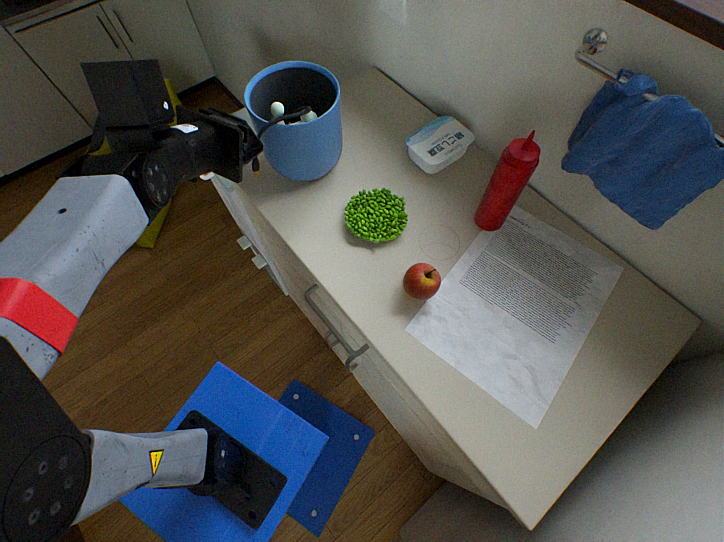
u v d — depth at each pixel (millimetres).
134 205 307
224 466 442
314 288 713
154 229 1602
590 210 637
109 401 1342
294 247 645
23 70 1473
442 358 557
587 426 515
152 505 514
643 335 574
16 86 1494
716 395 490
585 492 535
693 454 431
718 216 486
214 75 2002
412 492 1214
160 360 1408
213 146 440
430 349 563
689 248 541
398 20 718
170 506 513
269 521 505
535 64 560
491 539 633
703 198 487
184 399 1345
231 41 1529
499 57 601
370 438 1275
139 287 1544
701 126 401
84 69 325
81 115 1753
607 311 591
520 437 509
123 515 1186
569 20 488
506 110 652
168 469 327
